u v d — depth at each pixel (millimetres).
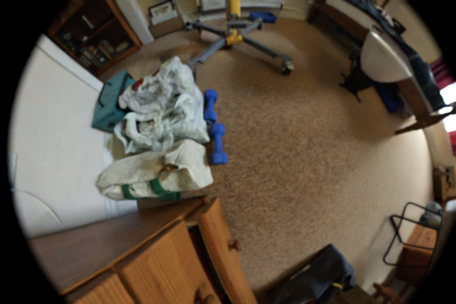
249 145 512
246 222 437
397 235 332
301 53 689
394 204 404
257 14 809
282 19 892
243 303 162
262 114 547
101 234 120
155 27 673
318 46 742
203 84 597
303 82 605
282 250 402
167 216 235
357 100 591
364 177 466
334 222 420
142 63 692
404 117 549
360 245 370
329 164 488
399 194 417
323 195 455
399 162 476
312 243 402
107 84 297
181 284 104
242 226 433
